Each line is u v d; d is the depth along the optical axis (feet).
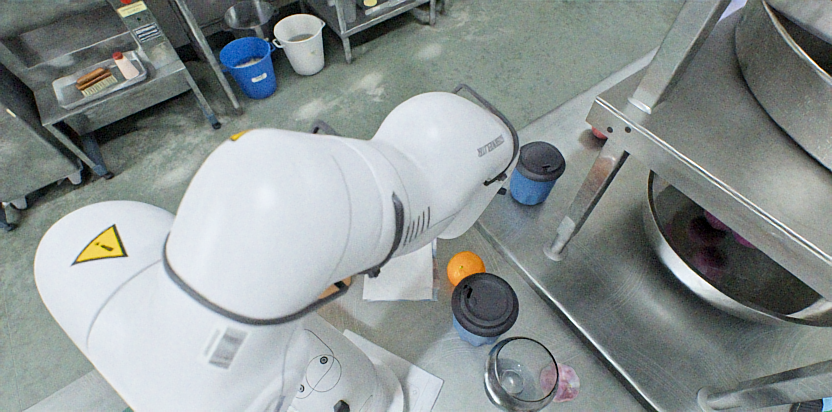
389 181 0.678
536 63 7.829
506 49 8.093
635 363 2.170
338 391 1.142
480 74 7.714
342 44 8.371
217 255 0.491
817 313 2.179
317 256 0.524
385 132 0.858
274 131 0.552
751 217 1.259
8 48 5.395
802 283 2.341
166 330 0.529
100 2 5.459
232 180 0.496
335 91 7.599
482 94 7.414
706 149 1.355
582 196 1.999
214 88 7.767
